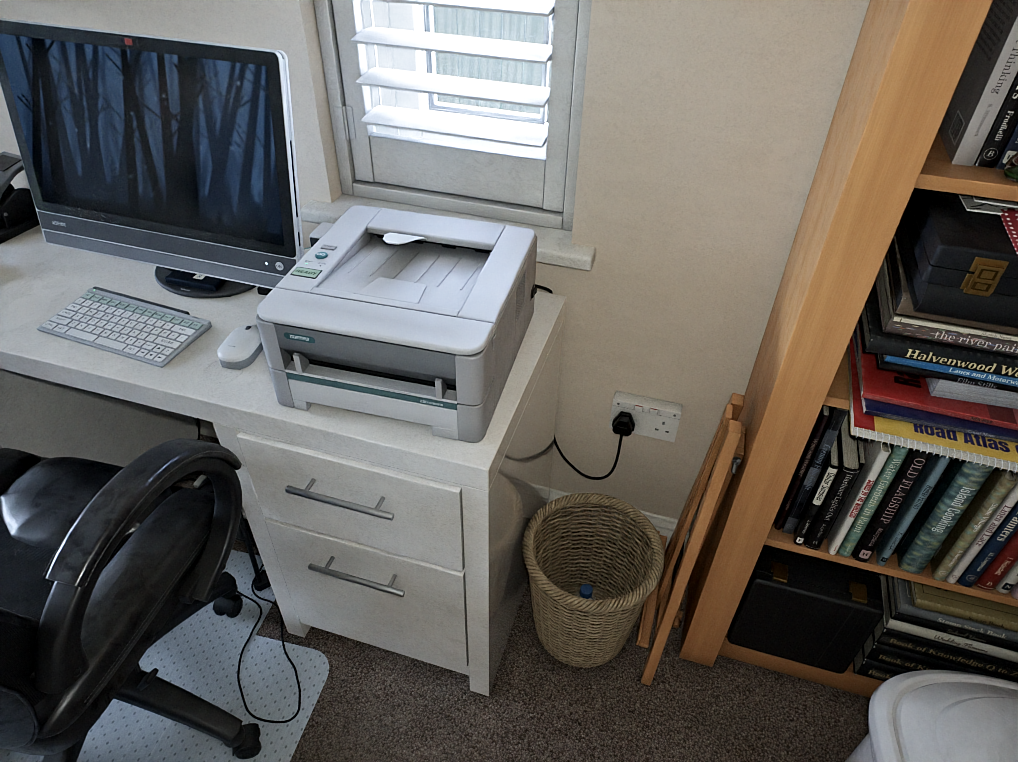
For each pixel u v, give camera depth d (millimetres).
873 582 1349
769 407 1080
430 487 1099
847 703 1513
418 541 1205
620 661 1577
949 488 1111
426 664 1564
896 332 973
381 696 1508
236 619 1637
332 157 1415
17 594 1116
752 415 1224
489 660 1418
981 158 843
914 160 804
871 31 886
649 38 1076
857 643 1376
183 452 1052
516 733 1454
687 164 1179
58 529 1198
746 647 1494
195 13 1276
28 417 1511
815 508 1212
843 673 1473
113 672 1050
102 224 1299
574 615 1391
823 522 1226
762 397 1150
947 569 1205
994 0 828
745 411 1337
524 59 1177
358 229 1208
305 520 1274
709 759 1421
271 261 1228
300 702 1490
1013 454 952
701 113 1122
